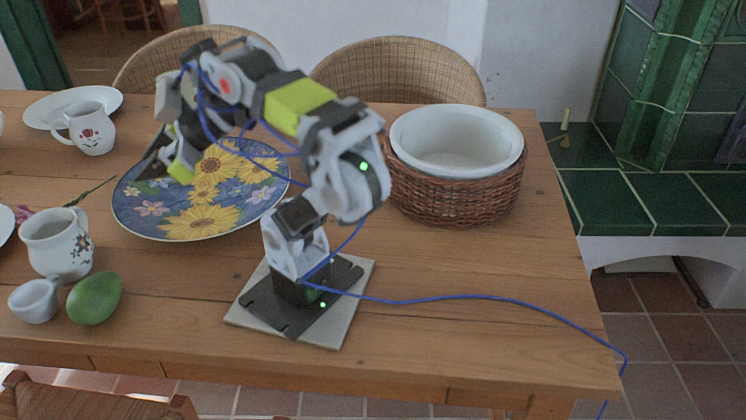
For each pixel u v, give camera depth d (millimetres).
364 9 2581
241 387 1568
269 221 760
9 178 1141
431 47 1642
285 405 1520
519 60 1857
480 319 814
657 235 1528
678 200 1597
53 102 1397
